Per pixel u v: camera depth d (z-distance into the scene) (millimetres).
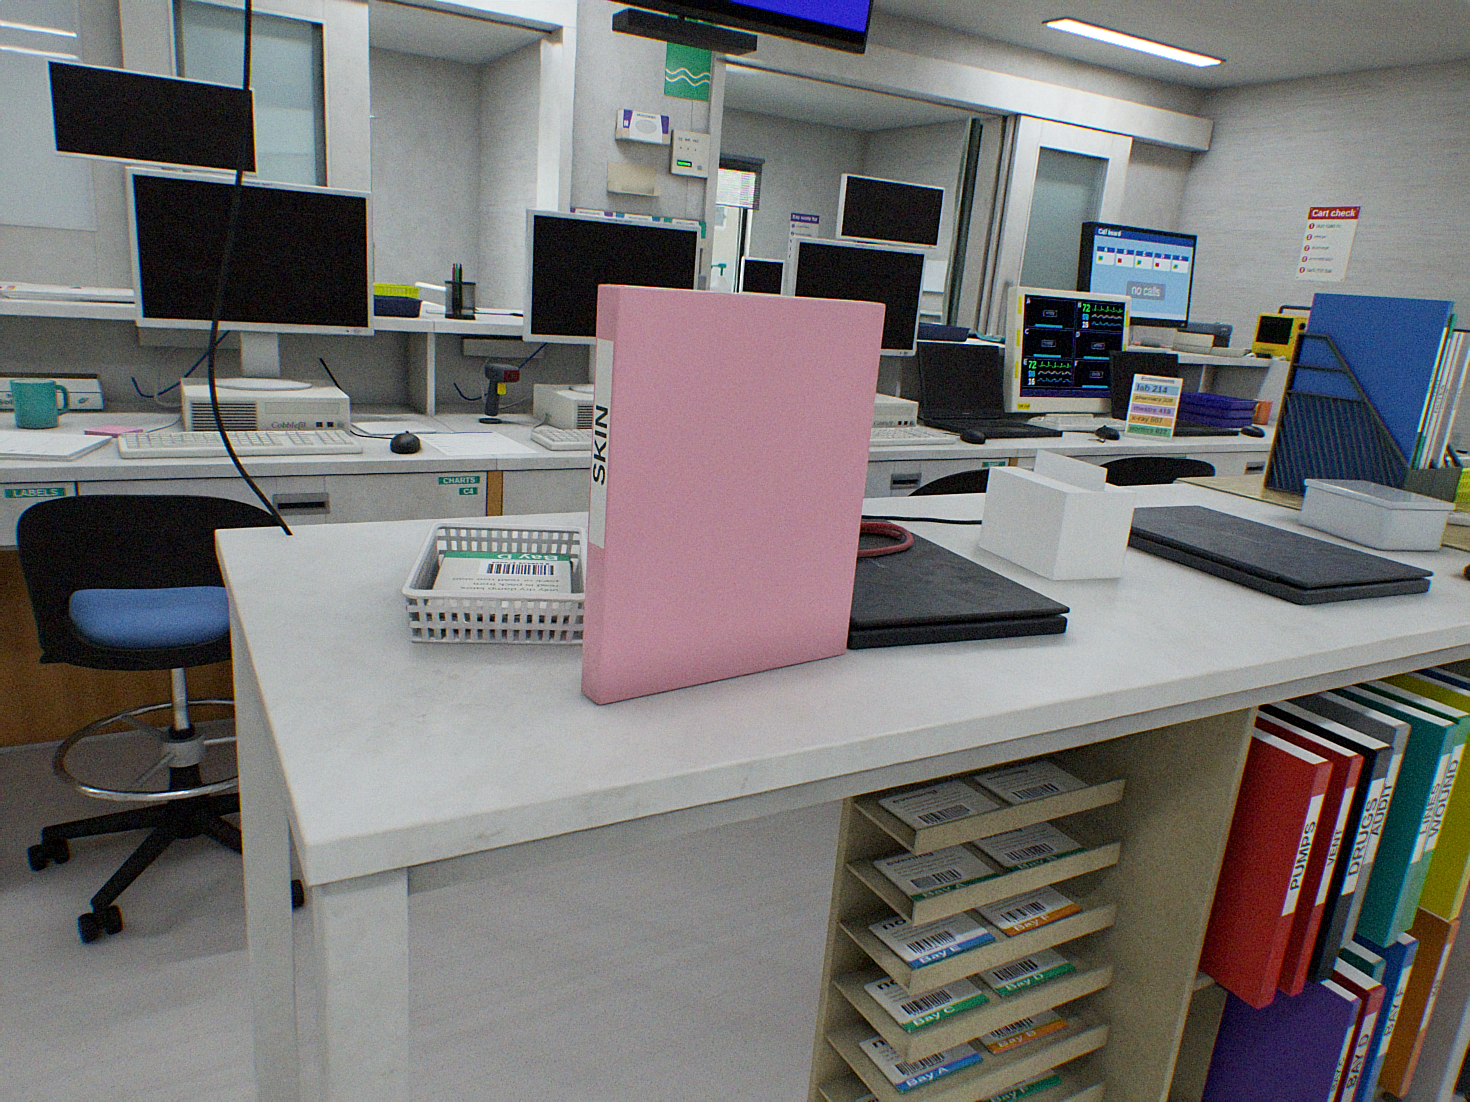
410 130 7746
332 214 2318
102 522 1629
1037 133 5907
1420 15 4674
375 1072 657
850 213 3821
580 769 692
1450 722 1276
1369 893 1351
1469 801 1382
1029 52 5892
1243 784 1199
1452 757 1308
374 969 637
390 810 623
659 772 697
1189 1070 1521
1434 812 1326
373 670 825
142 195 2138
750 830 2354
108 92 2638
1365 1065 1519
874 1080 1230
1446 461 1917
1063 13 5119
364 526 1240
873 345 864
